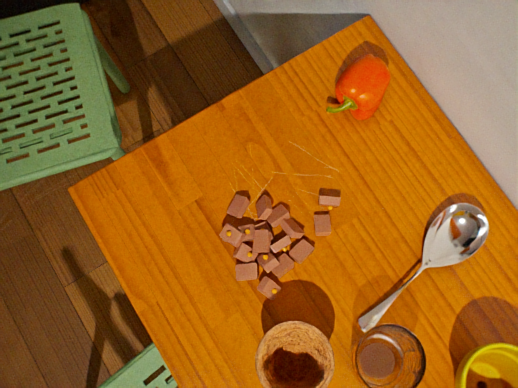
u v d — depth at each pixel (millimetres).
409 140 978
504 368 859
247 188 961
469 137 967
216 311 913
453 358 892
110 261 935
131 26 1876
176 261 933
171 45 1858
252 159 973
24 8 1729
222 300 917
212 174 968
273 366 883
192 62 1843
